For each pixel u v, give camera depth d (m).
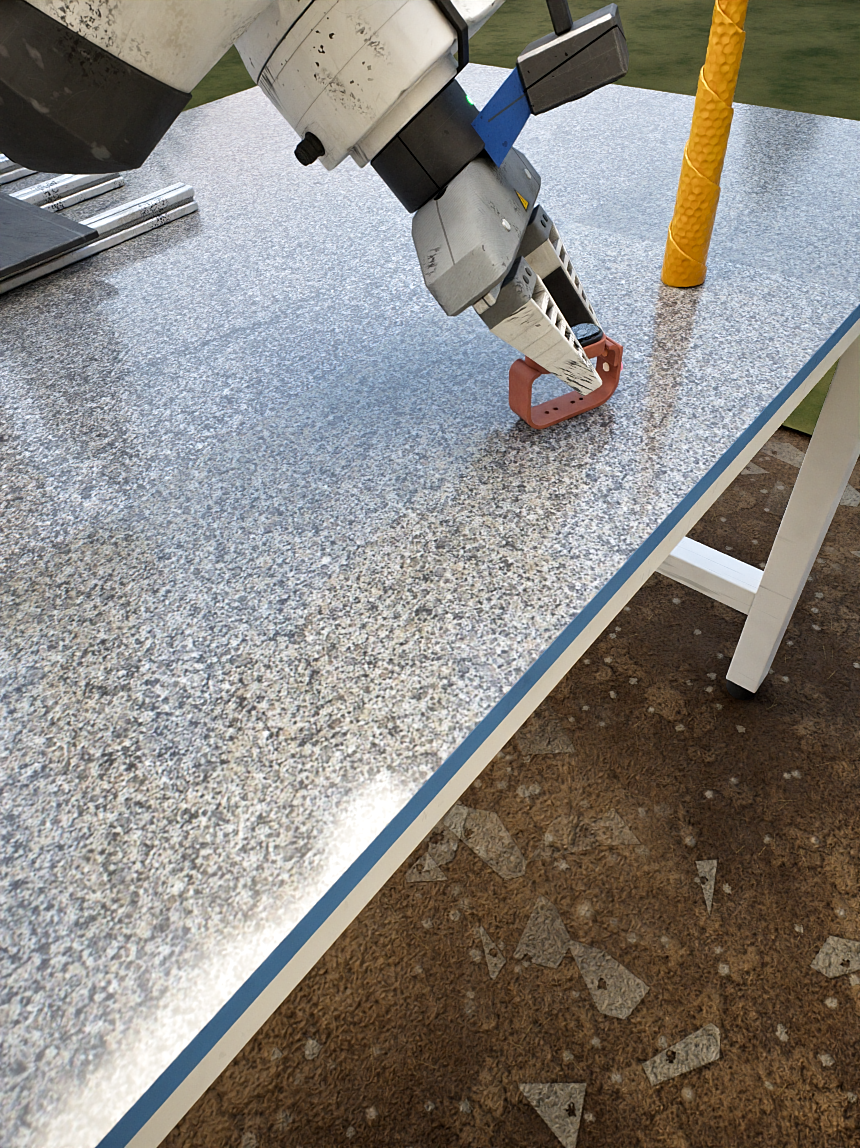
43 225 0.615
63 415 0.471
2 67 0.230
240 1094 0.920
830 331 0.487
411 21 0.315
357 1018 0.969
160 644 0.340
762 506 1.575
